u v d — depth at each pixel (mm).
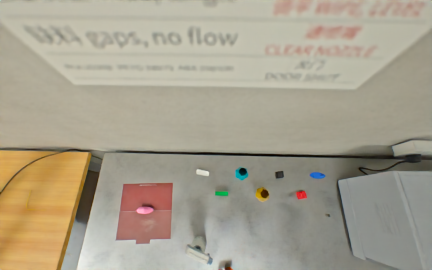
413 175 589
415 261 522
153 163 908
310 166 899
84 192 1413
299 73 347
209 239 789
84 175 902
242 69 342
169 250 775
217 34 271
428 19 240
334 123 577
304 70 339
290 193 855
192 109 514
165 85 395
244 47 292
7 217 824
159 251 774
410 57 314
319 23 250
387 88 398
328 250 772
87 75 368
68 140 819
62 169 900
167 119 581
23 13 246
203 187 867
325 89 408
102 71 355
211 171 893
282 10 234
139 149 934
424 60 319
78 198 865
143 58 320
